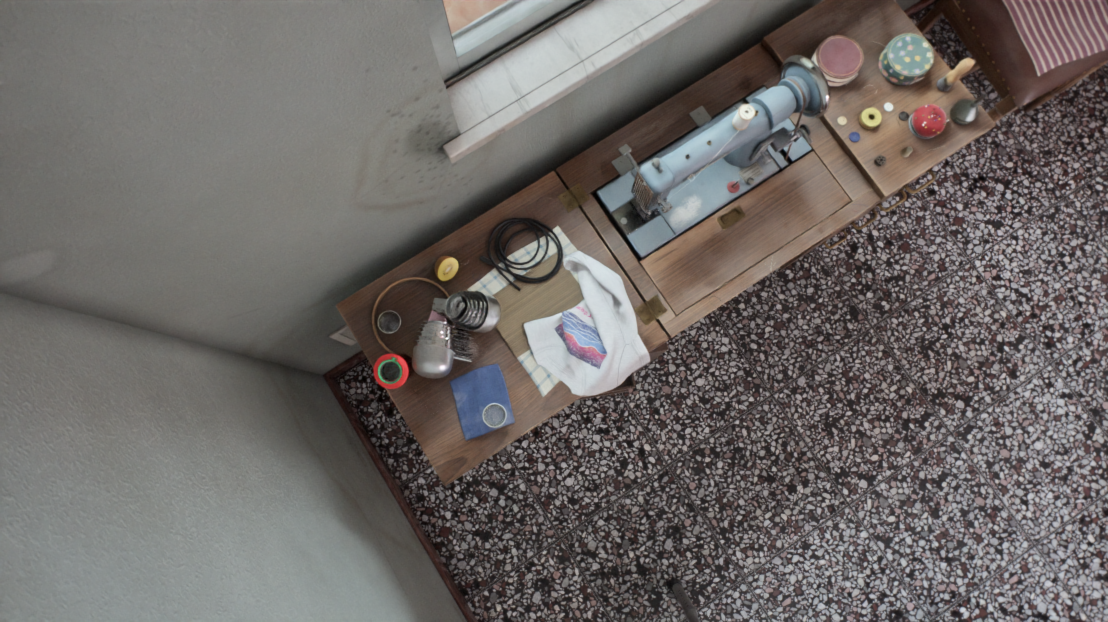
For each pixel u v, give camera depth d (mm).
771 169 1526
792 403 2195
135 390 1064
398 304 1483
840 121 1529
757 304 2252
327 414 1945
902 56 1509
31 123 693
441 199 1469
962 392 2200
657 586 2099
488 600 2093
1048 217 2301
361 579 1457
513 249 1503
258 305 1403
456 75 1265
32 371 863
